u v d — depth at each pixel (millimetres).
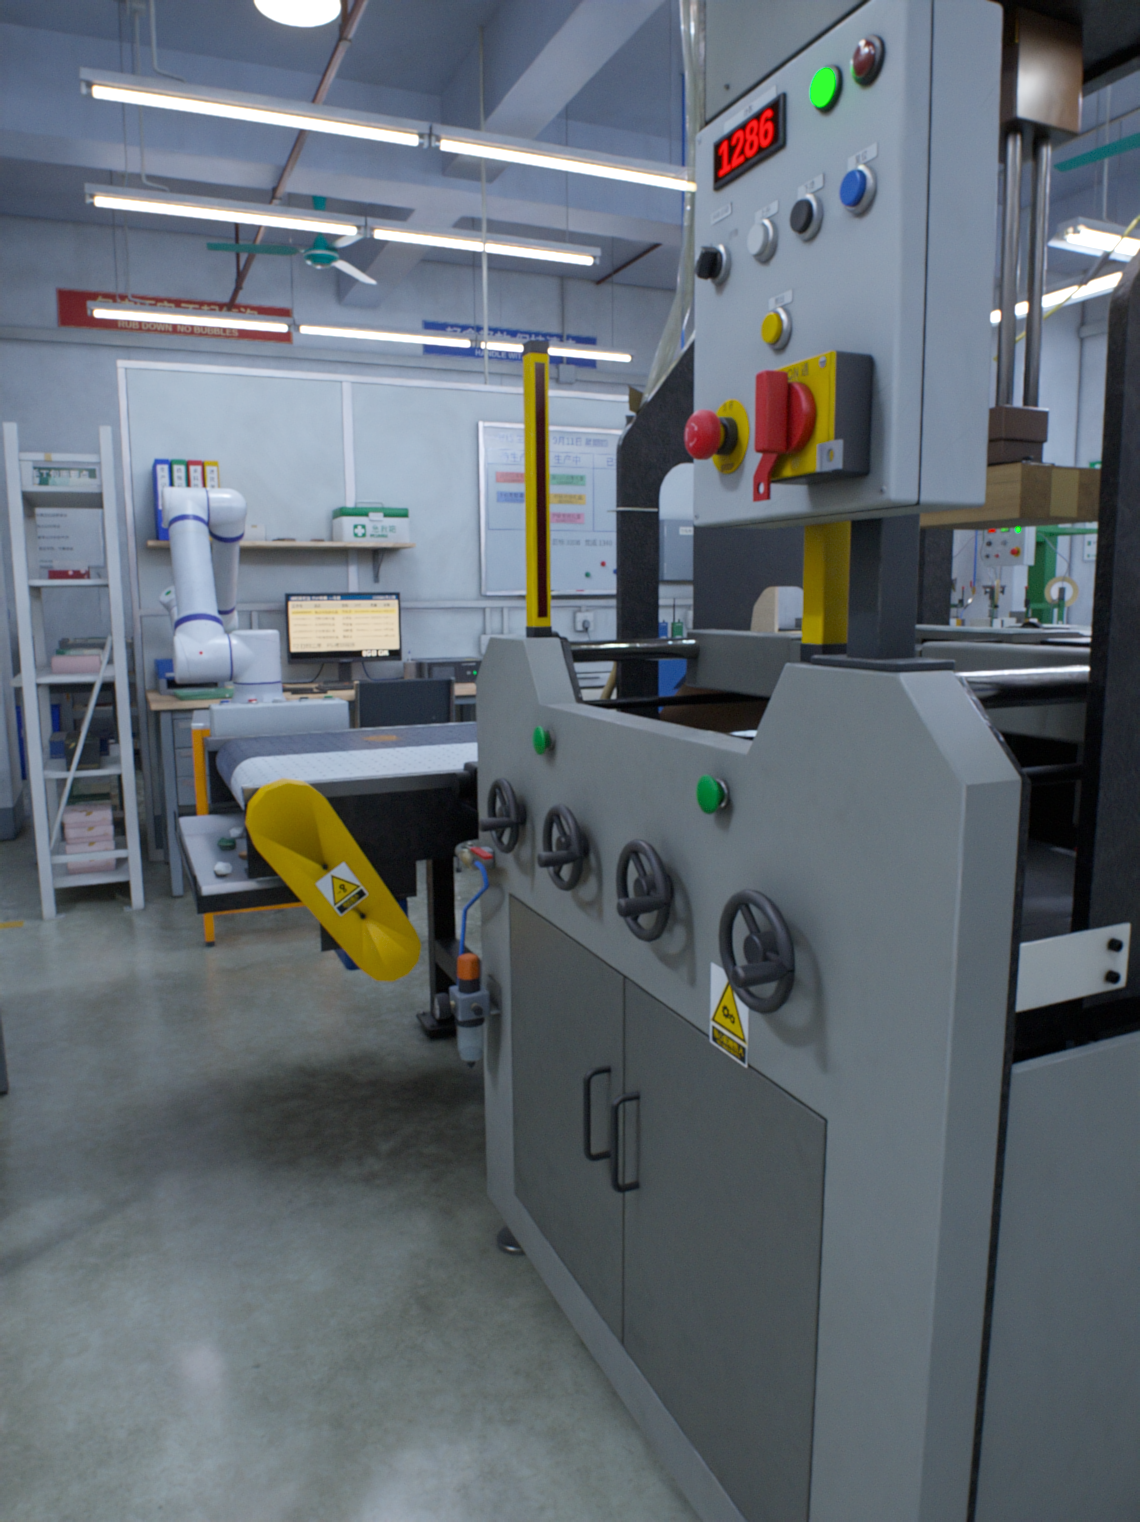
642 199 5860
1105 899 918
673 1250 1206
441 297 8070
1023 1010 924
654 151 5849
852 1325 899
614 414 5097
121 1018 2808
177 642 3355
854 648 862
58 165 6084
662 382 1685
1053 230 6844
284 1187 1993
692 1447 1194
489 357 8283
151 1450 1359
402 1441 1378
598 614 5210
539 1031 1560
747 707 2070
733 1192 1073
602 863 1311
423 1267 1749
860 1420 896
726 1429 1118
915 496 694
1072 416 7246
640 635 1731
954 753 758
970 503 715
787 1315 994
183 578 3480
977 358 700
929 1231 802
